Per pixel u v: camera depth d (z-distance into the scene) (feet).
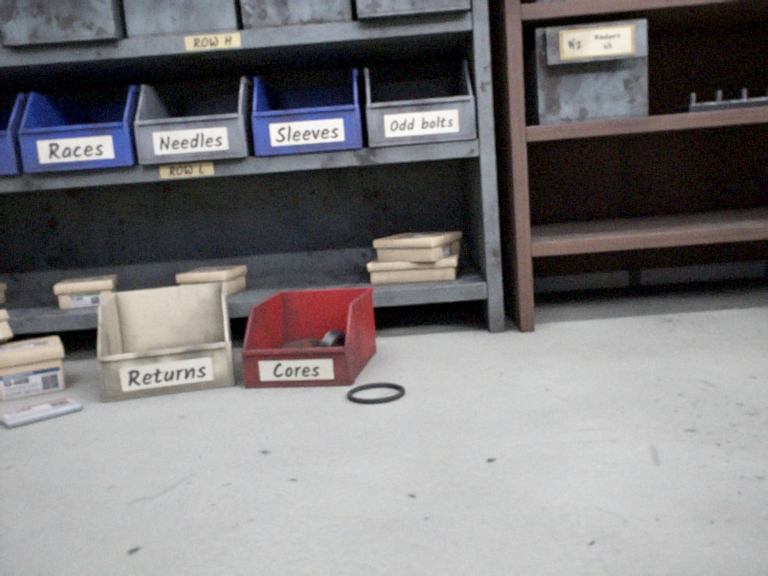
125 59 3.234
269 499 1.806
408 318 3.833
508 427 2.163
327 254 4.174
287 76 4.027
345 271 4.069
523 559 1.449
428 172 4.100
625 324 3.331
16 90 3.940
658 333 3.124
